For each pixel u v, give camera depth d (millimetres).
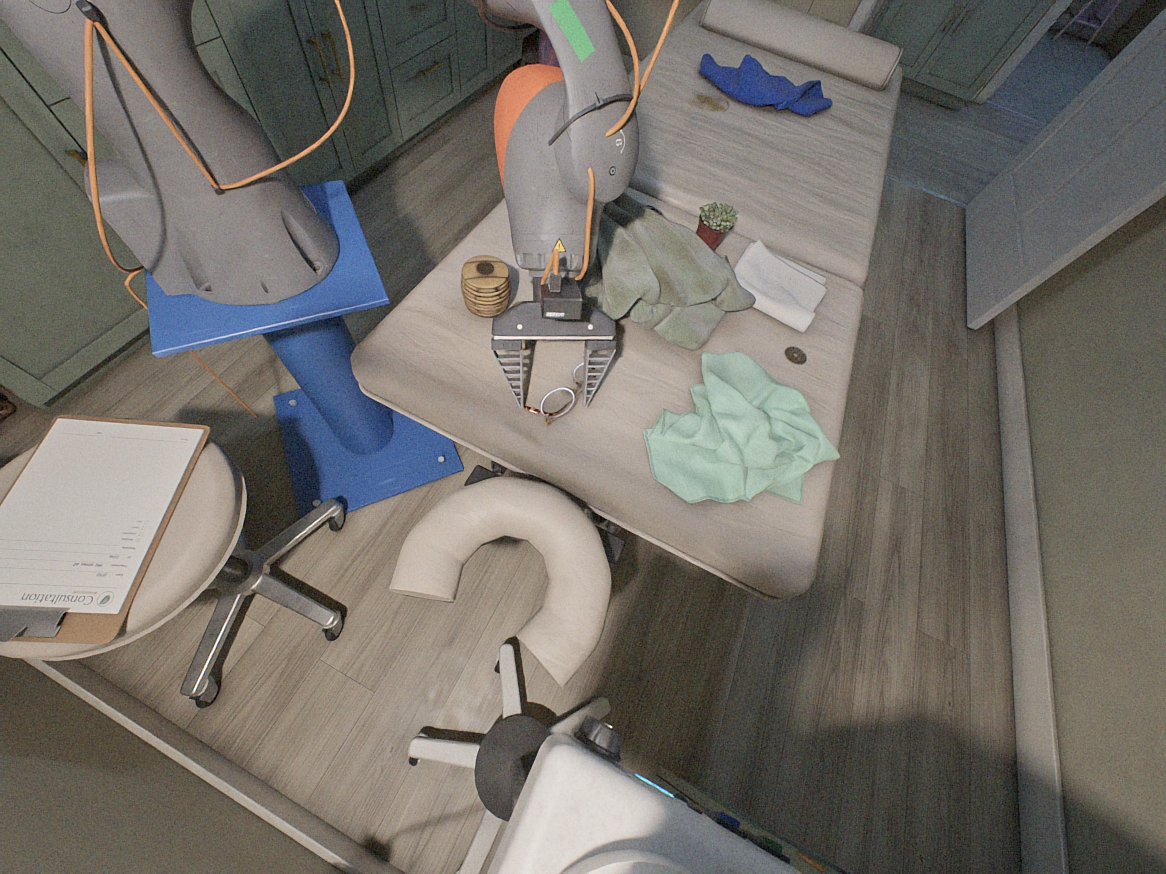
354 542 1130
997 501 1457
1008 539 1381
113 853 564
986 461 1532
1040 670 1130
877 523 1358
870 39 1231
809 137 1070
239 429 1233
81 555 578
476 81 2079
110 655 952
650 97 1061
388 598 1078
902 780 1036
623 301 604
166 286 635
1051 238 1647
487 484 556
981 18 2575
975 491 1465
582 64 374
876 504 1390
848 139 1093
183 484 642
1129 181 1430
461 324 651
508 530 547
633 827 204
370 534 1145
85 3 361
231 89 1176
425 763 936
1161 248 1361
